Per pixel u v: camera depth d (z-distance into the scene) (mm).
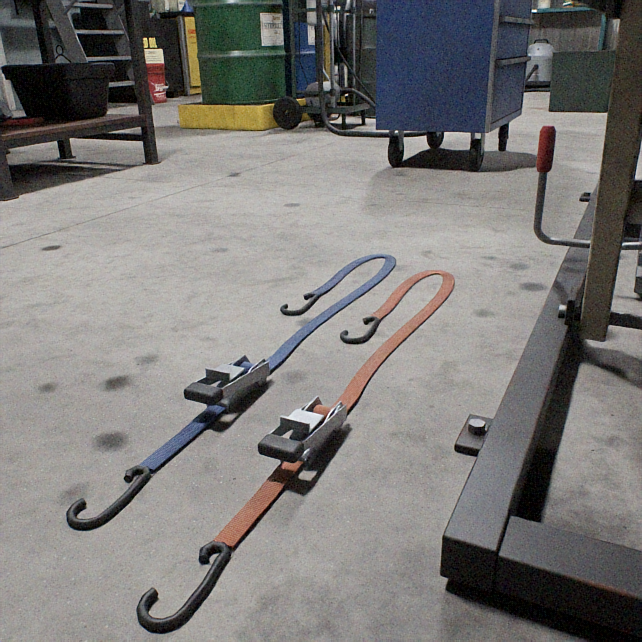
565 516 686
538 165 1222
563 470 759
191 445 827
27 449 829
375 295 1310
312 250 1613
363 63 4568
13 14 5875
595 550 560
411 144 3302
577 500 709
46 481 766
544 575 543
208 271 1481
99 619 577
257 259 1556
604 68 4384
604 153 805
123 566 635
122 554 651
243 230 1810
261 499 716
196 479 761
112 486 753
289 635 556
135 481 745
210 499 727
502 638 547
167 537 672
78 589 610
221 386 933
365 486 741
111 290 1378
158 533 678
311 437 758
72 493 743
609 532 662
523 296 1283
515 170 2552
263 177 2555
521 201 2051
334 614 575
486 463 673
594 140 3259
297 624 566
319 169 2691
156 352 1087
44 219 1993
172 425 873
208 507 714
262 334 1145
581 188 2208
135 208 2102
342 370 1009
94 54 6484
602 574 535
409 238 1691
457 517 598
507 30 2439
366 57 4546
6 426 882
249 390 941
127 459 803
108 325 1201
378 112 2564
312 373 1002
